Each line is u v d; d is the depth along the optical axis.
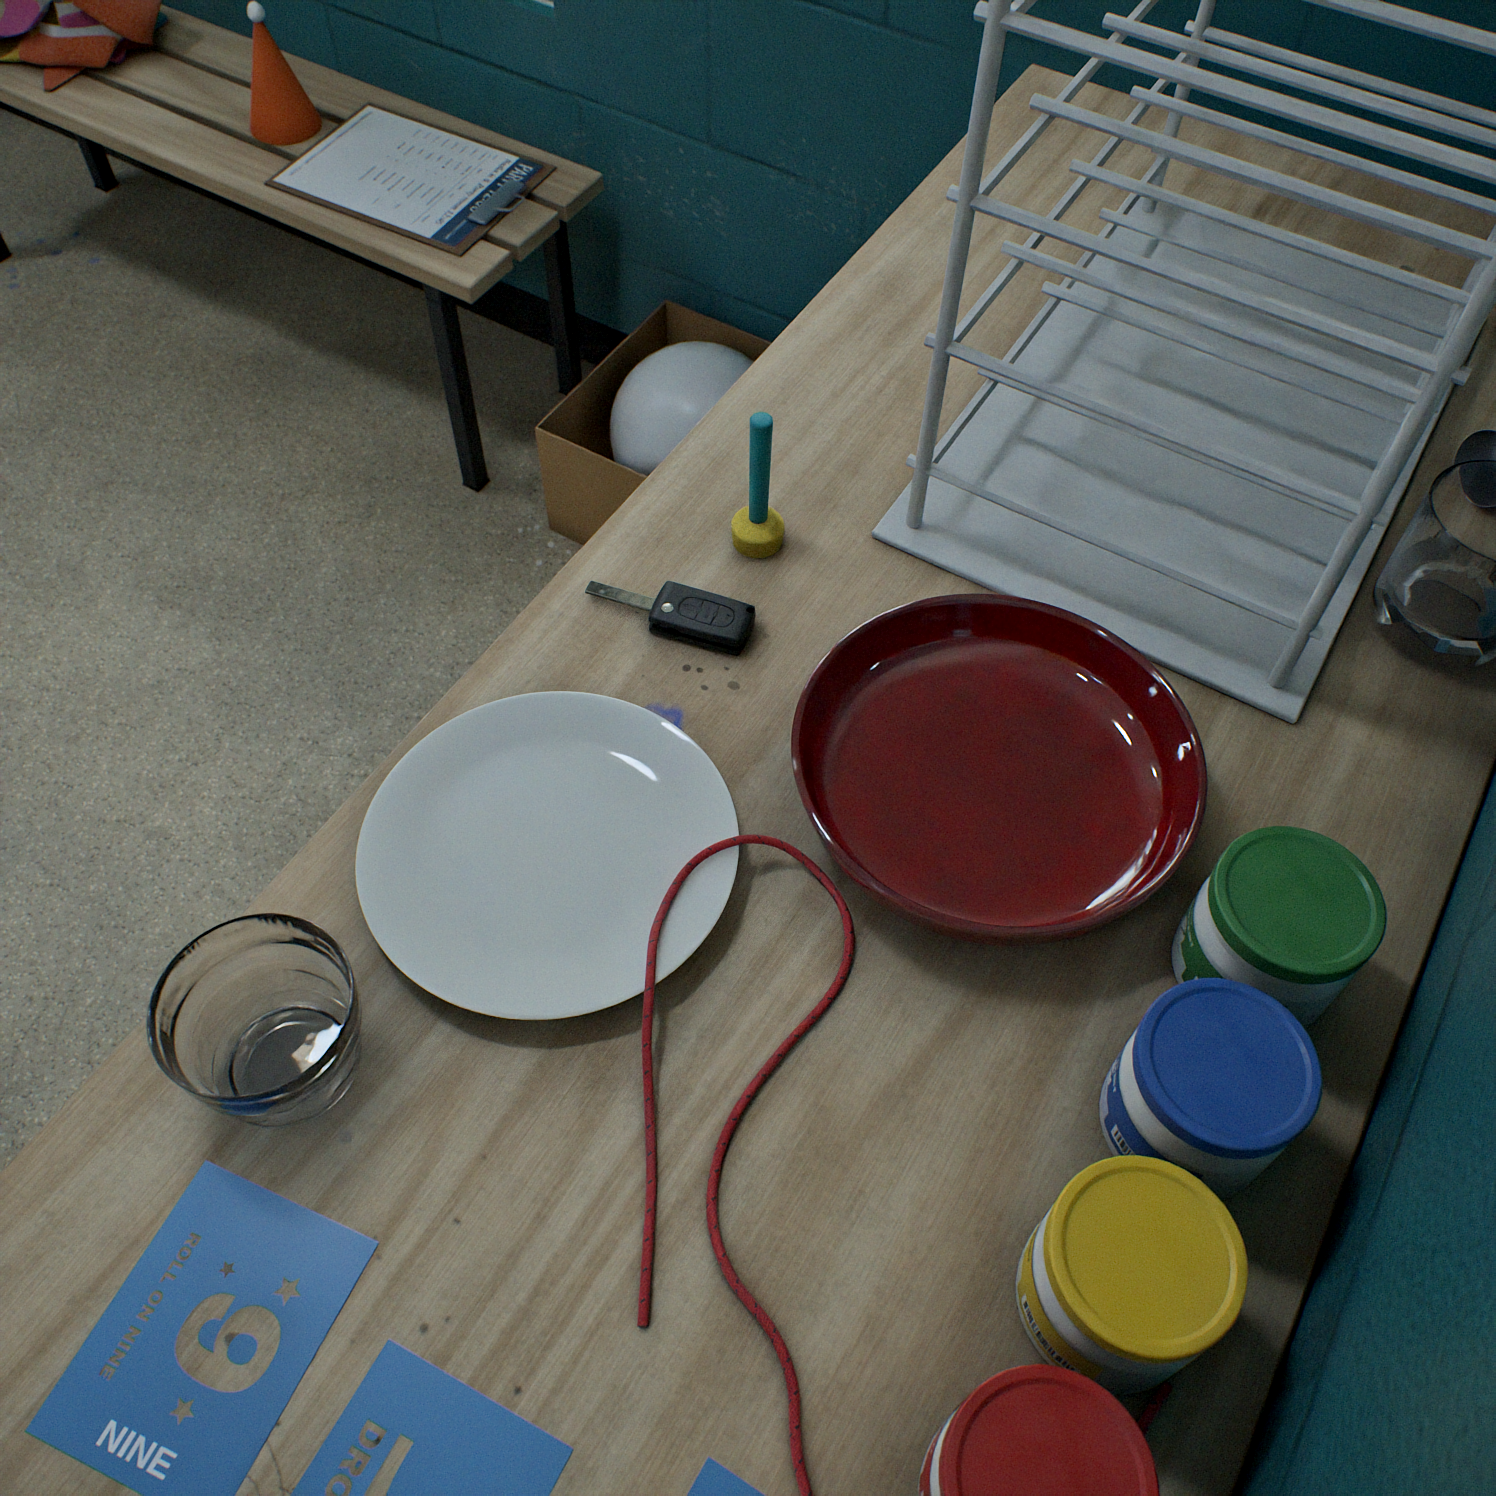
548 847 0.733
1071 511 0.886
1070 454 0.916
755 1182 0.641
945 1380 0.594
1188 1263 0.549
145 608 1.950
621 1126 0.655
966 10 1.509
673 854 0.731
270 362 2.254
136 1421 0.578
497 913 0.709
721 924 0.718
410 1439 0.576
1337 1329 0.557
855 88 1.650
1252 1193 0.643
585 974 0.687
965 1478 0.503
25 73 2.002
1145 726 0.770
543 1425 0.581
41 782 1.780
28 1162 0.640
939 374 0.773
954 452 0.915
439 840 0.734
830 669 0.763
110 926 1.664
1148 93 0.906
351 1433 0.577
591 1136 0.652
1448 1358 0.430
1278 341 0.764
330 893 0.724
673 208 1.937
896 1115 0.661
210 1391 0.585
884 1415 0.586
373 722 1.844
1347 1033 0.690
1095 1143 0.655
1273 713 0.800
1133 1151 0.626
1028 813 0.750
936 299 1.016
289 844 1.734
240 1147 0.646
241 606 1.955
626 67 1.806
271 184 1.853
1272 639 0.828
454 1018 0.685
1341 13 1.317
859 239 1.805
